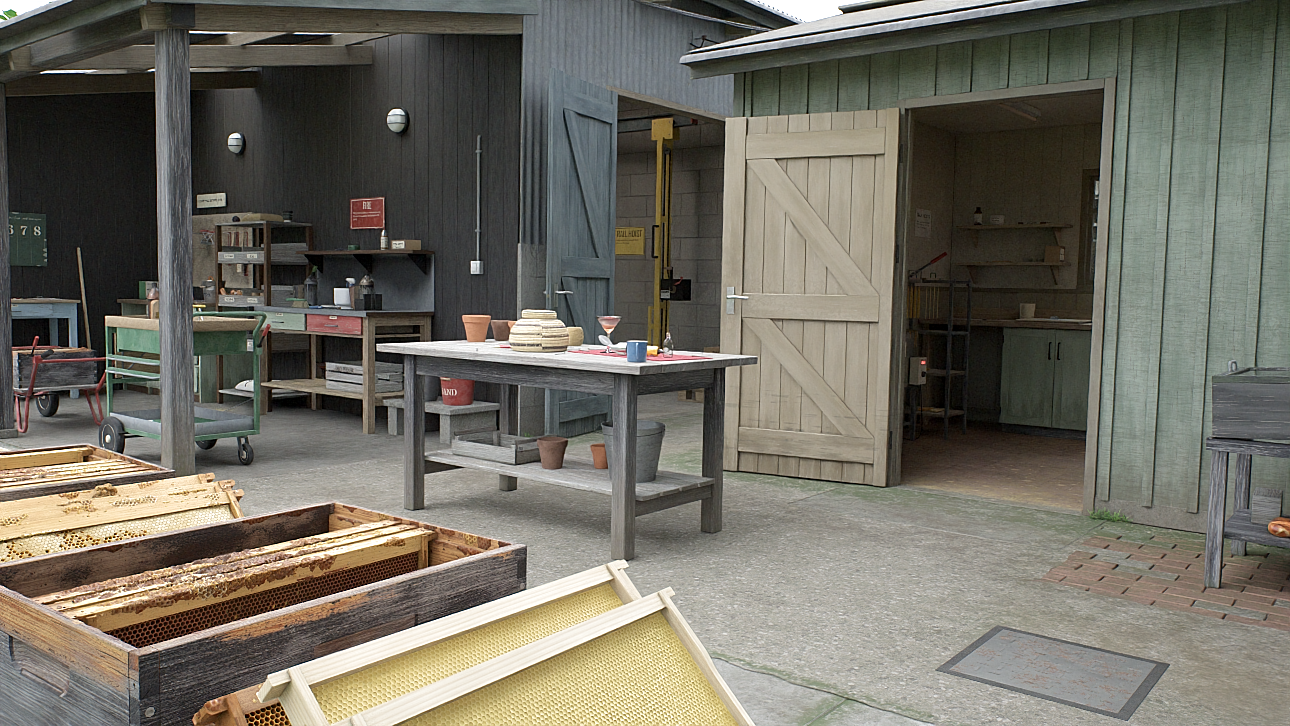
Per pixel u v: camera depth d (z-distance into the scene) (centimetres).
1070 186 785.8
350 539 133.5
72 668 97.4
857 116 541.5
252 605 116.8
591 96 705.7
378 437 688.3
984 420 836.1
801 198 556.3
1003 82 501.9
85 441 648.4
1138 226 467.5
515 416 518.1
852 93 555.3
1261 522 387.5
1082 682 277.1
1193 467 456.2
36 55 581.4
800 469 567.2
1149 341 466.7
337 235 809.4
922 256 802.8
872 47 517.1
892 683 274.4
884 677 278.6
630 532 391.6
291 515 146.5
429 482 537.5
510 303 687.5
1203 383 452.2
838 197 548.7
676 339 1030.6
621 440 387.3
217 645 95.5
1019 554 412.5
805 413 564.0
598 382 395.4
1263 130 433.4
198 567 118.9
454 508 476.8
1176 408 460.9
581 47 715.1
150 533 147.7
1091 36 476.6
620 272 1073.6
